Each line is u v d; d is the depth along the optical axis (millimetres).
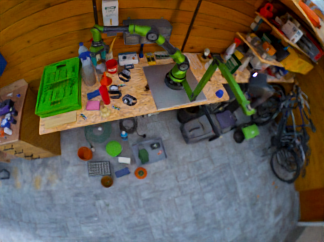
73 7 587
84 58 855
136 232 1348
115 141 1635
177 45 1212
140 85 1034
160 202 1557
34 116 1085
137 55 1169
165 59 1197
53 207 1266
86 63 898
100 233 1264
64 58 944
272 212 1596
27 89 952
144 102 979
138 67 1108
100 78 1011
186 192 1649
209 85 1149
